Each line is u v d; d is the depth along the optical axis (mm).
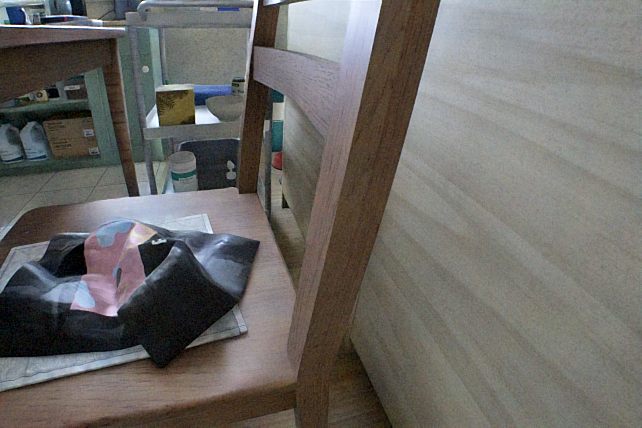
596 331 214
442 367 421
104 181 1570
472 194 348
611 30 181
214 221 490
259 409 300
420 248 461
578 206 225
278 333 322
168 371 269
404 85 161
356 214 196
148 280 296
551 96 236
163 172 1689
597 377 212
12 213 1243
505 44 271
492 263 325
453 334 396
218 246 412
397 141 178
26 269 312
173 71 1861
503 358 312
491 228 324
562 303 244
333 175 192
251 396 266
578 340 229
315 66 240
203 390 258
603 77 192
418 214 459
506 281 307
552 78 232
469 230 358
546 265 259
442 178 397
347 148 174
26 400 222
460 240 375
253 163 549
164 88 840
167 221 474
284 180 1343
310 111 265
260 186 1297
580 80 209
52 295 288
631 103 177
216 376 272
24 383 231
